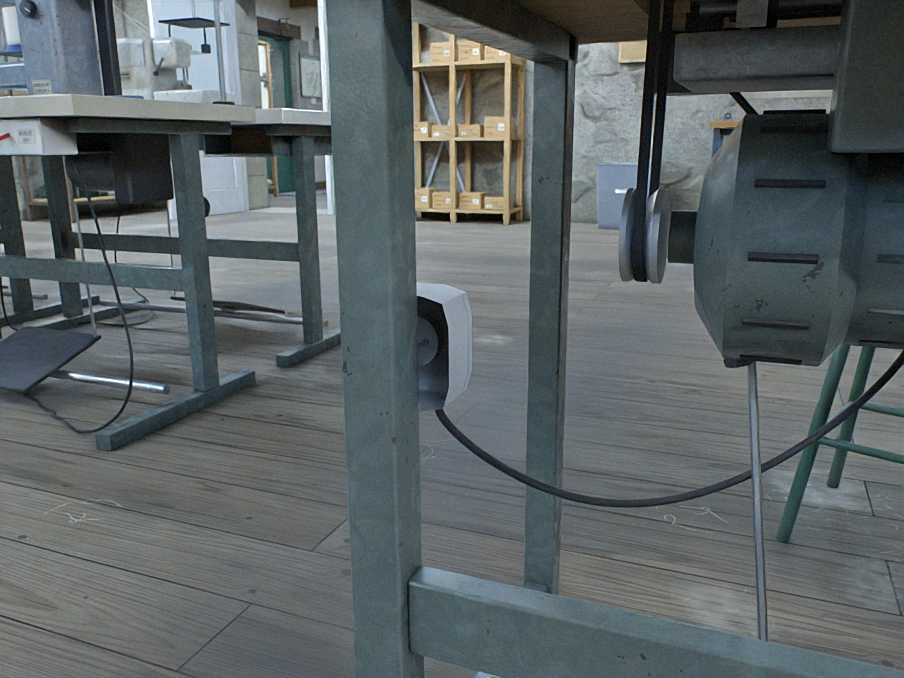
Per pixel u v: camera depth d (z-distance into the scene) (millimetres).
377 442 506
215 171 7284
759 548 668
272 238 5485
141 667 984
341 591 1145
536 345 917
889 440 1713
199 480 1532
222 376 2220
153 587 1162
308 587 1156
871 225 511
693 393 2042
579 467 1581
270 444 1714
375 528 524
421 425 1823
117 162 1878
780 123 550
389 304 478
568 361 2349
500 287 3562
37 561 1237
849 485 1490
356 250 478
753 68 562
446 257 4513
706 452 1653
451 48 6090
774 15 590
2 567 1220
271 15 9950
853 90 475
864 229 513
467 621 525
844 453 1441
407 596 542
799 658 454
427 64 6200
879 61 467
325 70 7000
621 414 1888
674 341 2576
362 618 548
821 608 1099
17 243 2869
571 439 1731
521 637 511
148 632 1055
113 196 7117
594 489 1481
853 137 481
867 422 1823
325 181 11515
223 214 7412
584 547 1269
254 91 7791
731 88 664
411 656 559
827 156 515
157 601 1126
